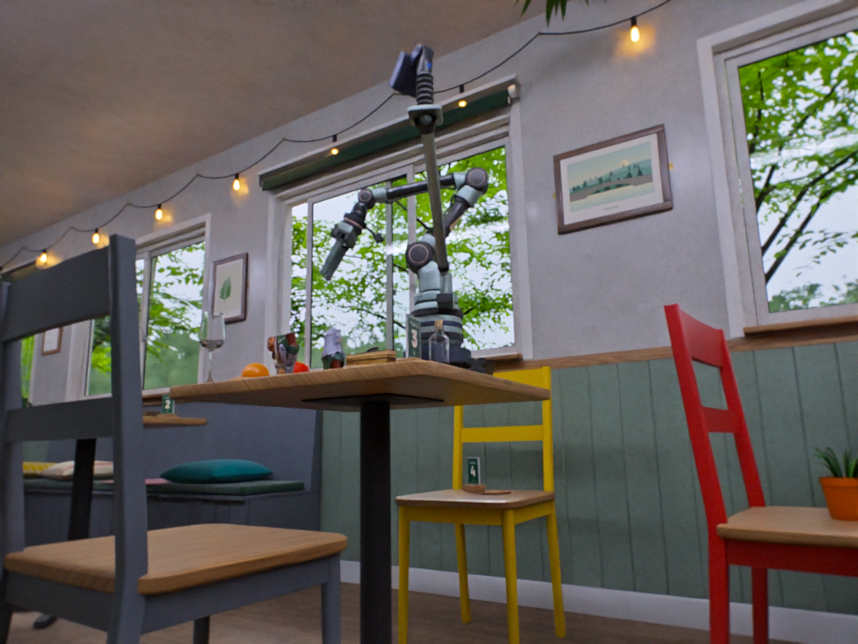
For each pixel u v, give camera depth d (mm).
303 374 1126
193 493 2634
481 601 2304
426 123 1091
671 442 2032
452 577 2406
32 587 825
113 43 2701
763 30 2076
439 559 2452
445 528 2457
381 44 2744
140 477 712
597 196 2295
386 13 2549
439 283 1405
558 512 2210
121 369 710
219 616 2167
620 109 2311
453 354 1404
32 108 3191
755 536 988
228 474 2649
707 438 1081
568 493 2200
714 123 2106
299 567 909
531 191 2471
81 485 2393
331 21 2590
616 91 2331
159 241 4013
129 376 716
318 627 2007
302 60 2844
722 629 1020
